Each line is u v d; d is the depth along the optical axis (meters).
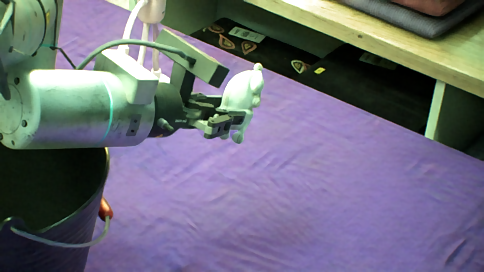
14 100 1.373
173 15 2.612
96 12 2.328
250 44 2.586
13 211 1.723
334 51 2.434
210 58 1.495
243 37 2.598
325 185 1.888
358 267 1.721
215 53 2.221
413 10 2.108
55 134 1.384
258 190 1.865
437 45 2.081
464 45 2.088
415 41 2.089
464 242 1.787
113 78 1.453
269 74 2.169
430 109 2.109
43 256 1.436
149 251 1.722
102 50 1.462
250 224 1.791
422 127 2.256
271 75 2.166
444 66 2.027
